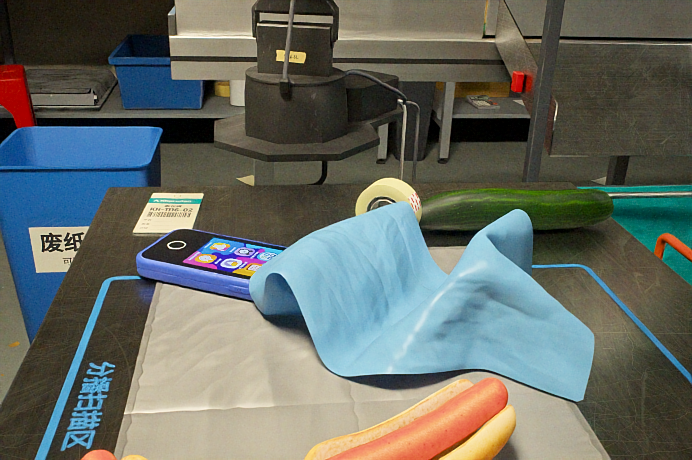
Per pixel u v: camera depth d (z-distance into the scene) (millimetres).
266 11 853
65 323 499
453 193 653
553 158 3348
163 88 3079
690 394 449
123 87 3053
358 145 869
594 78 1368
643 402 440
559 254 630
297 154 831
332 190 754
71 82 3231
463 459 347
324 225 670
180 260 553
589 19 1428
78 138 1809
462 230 661
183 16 1327
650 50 1432
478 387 382
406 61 1393
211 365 458
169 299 532
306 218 683
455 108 3331
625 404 438
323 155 836
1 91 2433
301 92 843
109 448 387
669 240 928
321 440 397
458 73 1417
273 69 878
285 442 394
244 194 734
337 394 435
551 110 1221
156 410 415
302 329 500
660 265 617
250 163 3131
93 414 411
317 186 763
